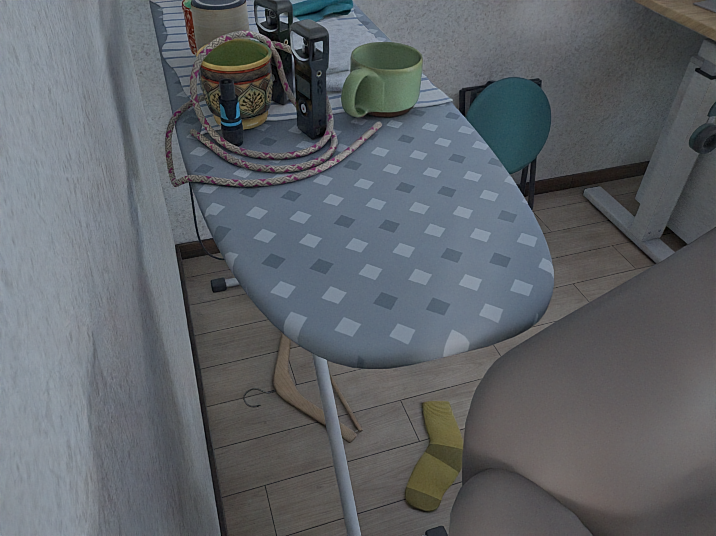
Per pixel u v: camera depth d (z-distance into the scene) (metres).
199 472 0.934
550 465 0.244
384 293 0.540
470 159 0.718
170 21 1.047
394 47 0.808
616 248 2.003
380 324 0.511
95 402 0.290
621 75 2.012
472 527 0.243
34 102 0.287
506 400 0.264
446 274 0.561
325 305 0.527
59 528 0.198
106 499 0.273
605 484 0.240
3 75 0.240
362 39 0.922
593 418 0.246
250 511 1.293
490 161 0.716
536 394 0.257
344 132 0.762
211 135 0.717
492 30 1.752
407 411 1.496
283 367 1.576
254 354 1.625
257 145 0.733
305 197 0.651
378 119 0.790
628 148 2.246
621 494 0.241
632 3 1.844
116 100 0.762
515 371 0.269
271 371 1.582
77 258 0.315
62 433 0.223
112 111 0.677
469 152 0.731
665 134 1.941
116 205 0.537
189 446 0.834
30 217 0.238
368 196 0.655
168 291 1.063
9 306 0.192
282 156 0.704
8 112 0.236
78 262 0.316
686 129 1.706
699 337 0.271
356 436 1.432
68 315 0.270
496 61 1.824
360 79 0.729
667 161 1.794
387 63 0.824
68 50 0.431
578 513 0.243
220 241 0.599
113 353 0.368
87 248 0.350
